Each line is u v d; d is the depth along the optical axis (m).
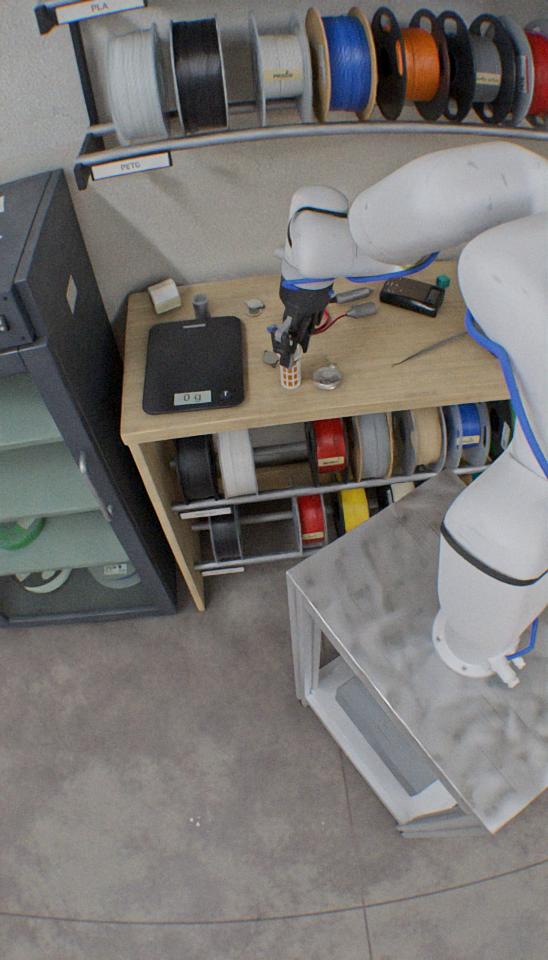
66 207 0.938
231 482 1.233
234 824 1.383
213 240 1.136
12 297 0.735
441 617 0.825
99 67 0.785
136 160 0.767
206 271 1.199
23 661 1.638
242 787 1.436
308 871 1.306
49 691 1.588
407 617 0.839
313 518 1.489
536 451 0.420
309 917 1.235
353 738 1.354
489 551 0.453
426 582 0.865
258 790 1.430
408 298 1.096
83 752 1.493
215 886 1.291
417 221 0.456
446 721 0.755
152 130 0.736
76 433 0.979
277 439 1.707
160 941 1.201
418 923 1.202
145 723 1.536
